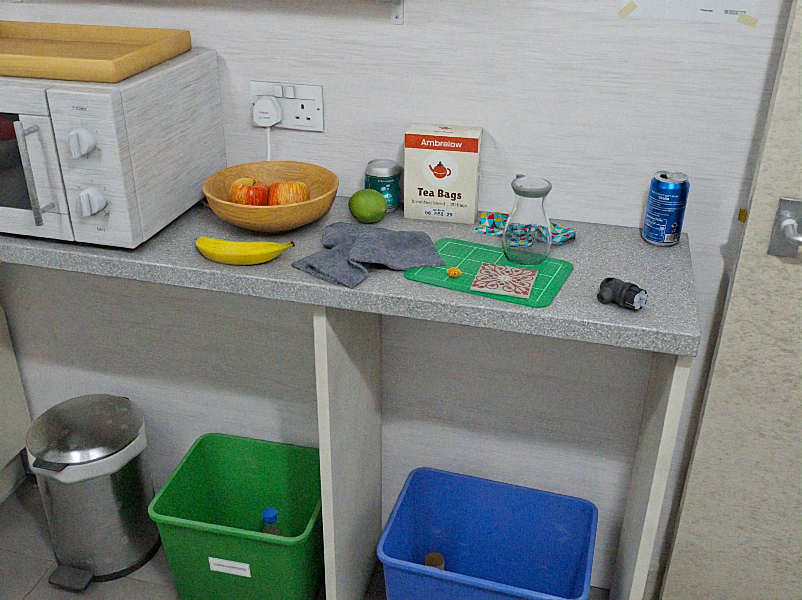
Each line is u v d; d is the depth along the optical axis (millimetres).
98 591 1862
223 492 1963
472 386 1725
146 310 1856
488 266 1294
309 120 1533
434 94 1460
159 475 2095
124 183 1275
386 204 1458
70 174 1290
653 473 1297
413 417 1803
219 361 1870
